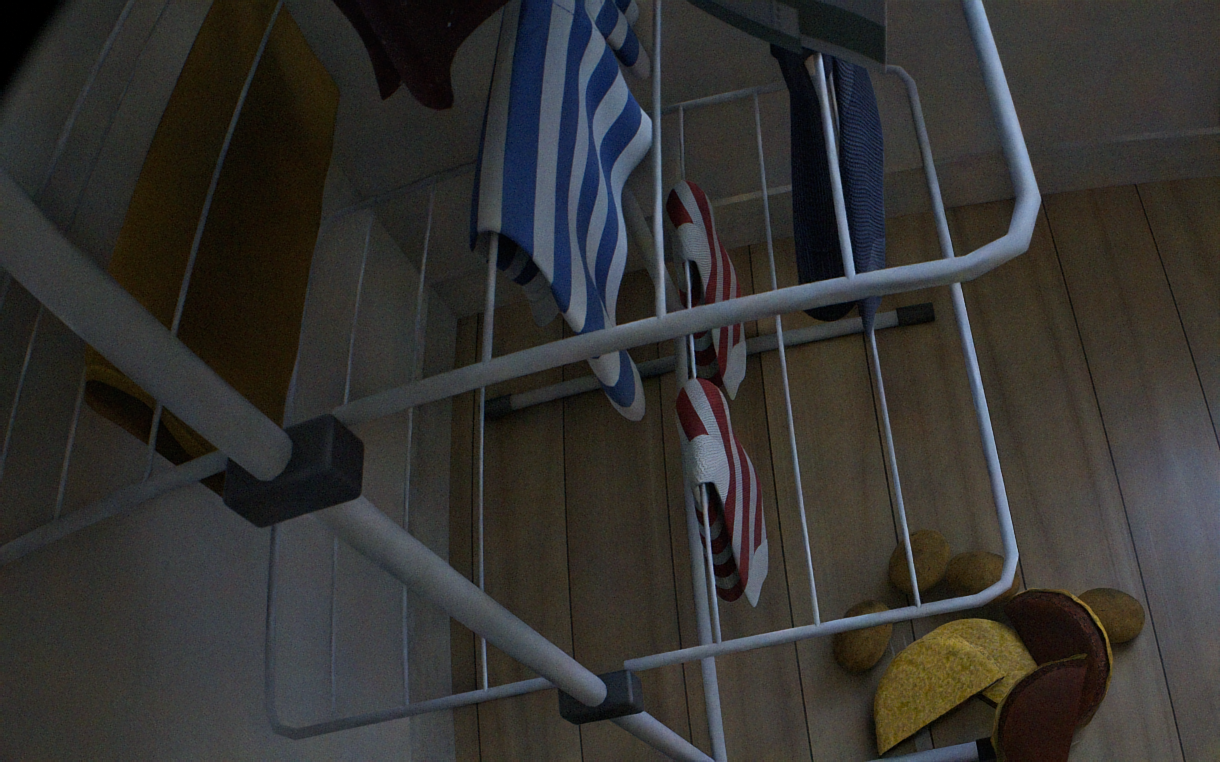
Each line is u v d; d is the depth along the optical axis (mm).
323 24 841
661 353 1394
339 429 364
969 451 1347
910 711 1208
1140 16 1147
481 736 1253
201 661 753
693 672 1273
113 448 639
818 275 532
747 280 1423
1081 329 1395
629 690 741
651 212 1336
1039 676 1172
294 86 580
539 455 1355
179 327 465
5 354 486
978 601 769
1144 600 1293
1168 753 1243
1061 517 1322
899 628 1286
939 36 1136
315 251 880
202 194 479
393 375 1215
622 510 1331
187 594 741
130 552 660
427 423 1290
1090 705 1214
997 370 1378
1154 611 1289
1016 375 1376
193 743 724
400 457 1221
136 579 666
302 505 371
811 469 1343
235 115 430
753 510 909
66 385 570
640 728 825
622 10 574
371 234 1157
